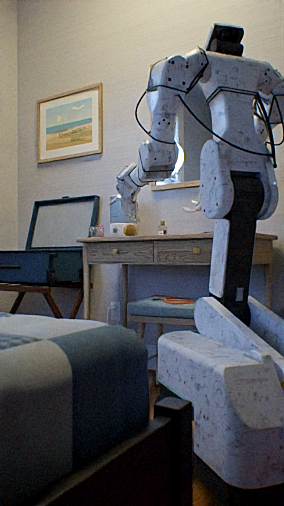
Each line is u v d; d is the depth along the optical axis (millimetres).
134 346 706
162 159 1523
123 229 2117
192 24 2365
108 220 2665
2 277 2434
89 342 630
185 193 2380
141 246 2034
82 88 2758
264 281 2140
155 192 2484
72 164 2827
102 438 628
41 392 519
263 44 2152
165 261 1963
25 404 500
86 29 2772
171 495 704
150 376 2337
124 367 679
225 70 1441
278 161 2108
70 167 2837
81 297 2527
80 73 2797
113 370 654
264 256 1961
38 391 515
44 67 2973
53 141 2904
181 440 715
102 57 2700
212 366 1107
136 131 2558
